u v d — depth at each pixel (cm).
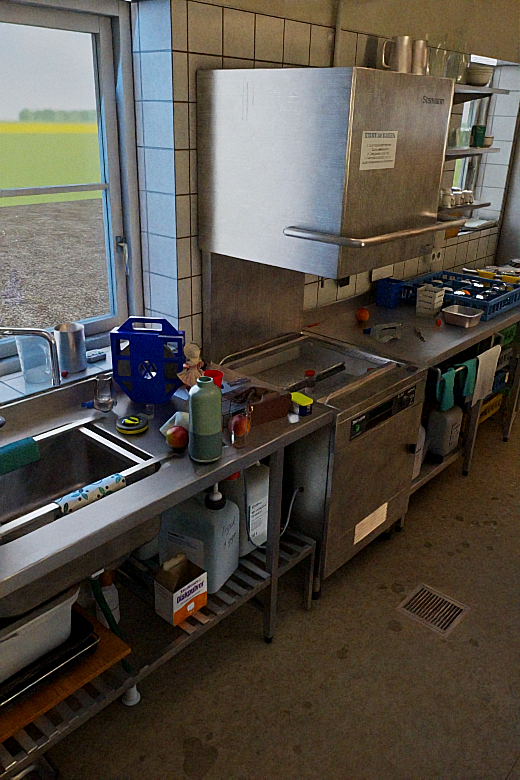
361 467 240.3
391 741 198.1
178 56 207.9
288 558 227.7
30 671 166.2
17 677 164.3
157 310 248.9
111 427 201.7
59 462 204.9
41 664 168.4
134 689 206.8
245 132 207.7
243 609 248.7
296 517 243.6
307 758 192.0
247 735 198.5
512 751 196.1
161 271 240.5
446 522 306.3
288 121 195.4
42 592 159.9
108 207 234.7
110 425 202.9
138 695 210.1
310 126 190.7
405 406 249.5
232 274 249.4
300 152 195.7
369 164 195.4
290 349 293.0
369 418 233.4
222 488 220.5
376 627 242.0
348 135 183.4
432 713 207.8
